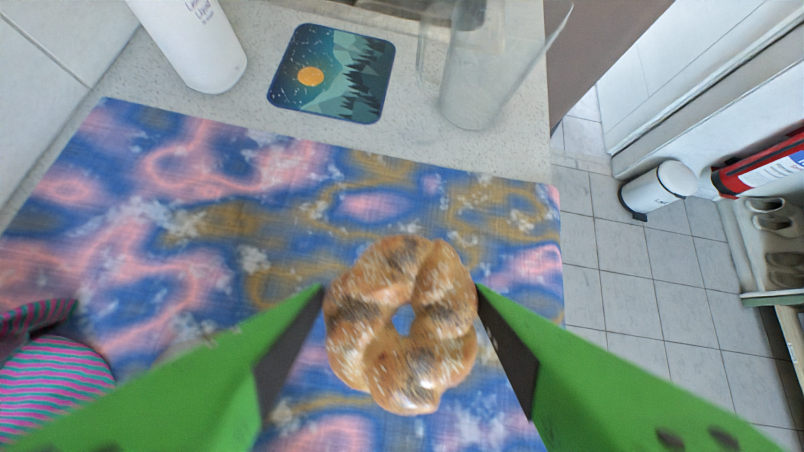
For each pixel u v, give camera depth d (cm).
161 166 31.2
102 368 24.0
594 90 178.8
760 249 138.4
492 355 28.6
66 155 30.2
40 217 27.7
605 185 152.8
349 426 24.9
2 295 25.1
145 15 26.7
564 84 124.1
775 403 122.3
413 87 40.2
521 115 41.0
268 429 24.1
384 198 33.3
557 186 148.4
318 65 39.2
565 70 119.3
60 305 25.0
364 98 38.2
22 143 28.2
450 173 35.7
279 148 33.8
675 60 126.5
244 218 30.3
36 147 29.4
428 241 15.4
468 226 33.4
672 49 129.0
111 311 25.7
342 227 31.4
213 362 8.0
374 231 31.7
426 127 38.0
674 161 130.5
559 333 9.9
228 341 9.2
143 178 30.4
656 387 7.1
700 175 144.6
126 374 24.2
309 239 30.4
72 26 30.6
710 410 6.4
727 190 128.8
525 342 9.5
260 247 29.4
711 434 5.7
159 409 6.2
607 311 127.3
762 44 97.1
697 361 124.5
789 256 137.3
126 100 33.6
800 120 106.8
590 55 109.7
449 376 12.6
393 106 38.5
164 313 26.2
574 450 6.7
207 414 6.3
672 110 126.5
